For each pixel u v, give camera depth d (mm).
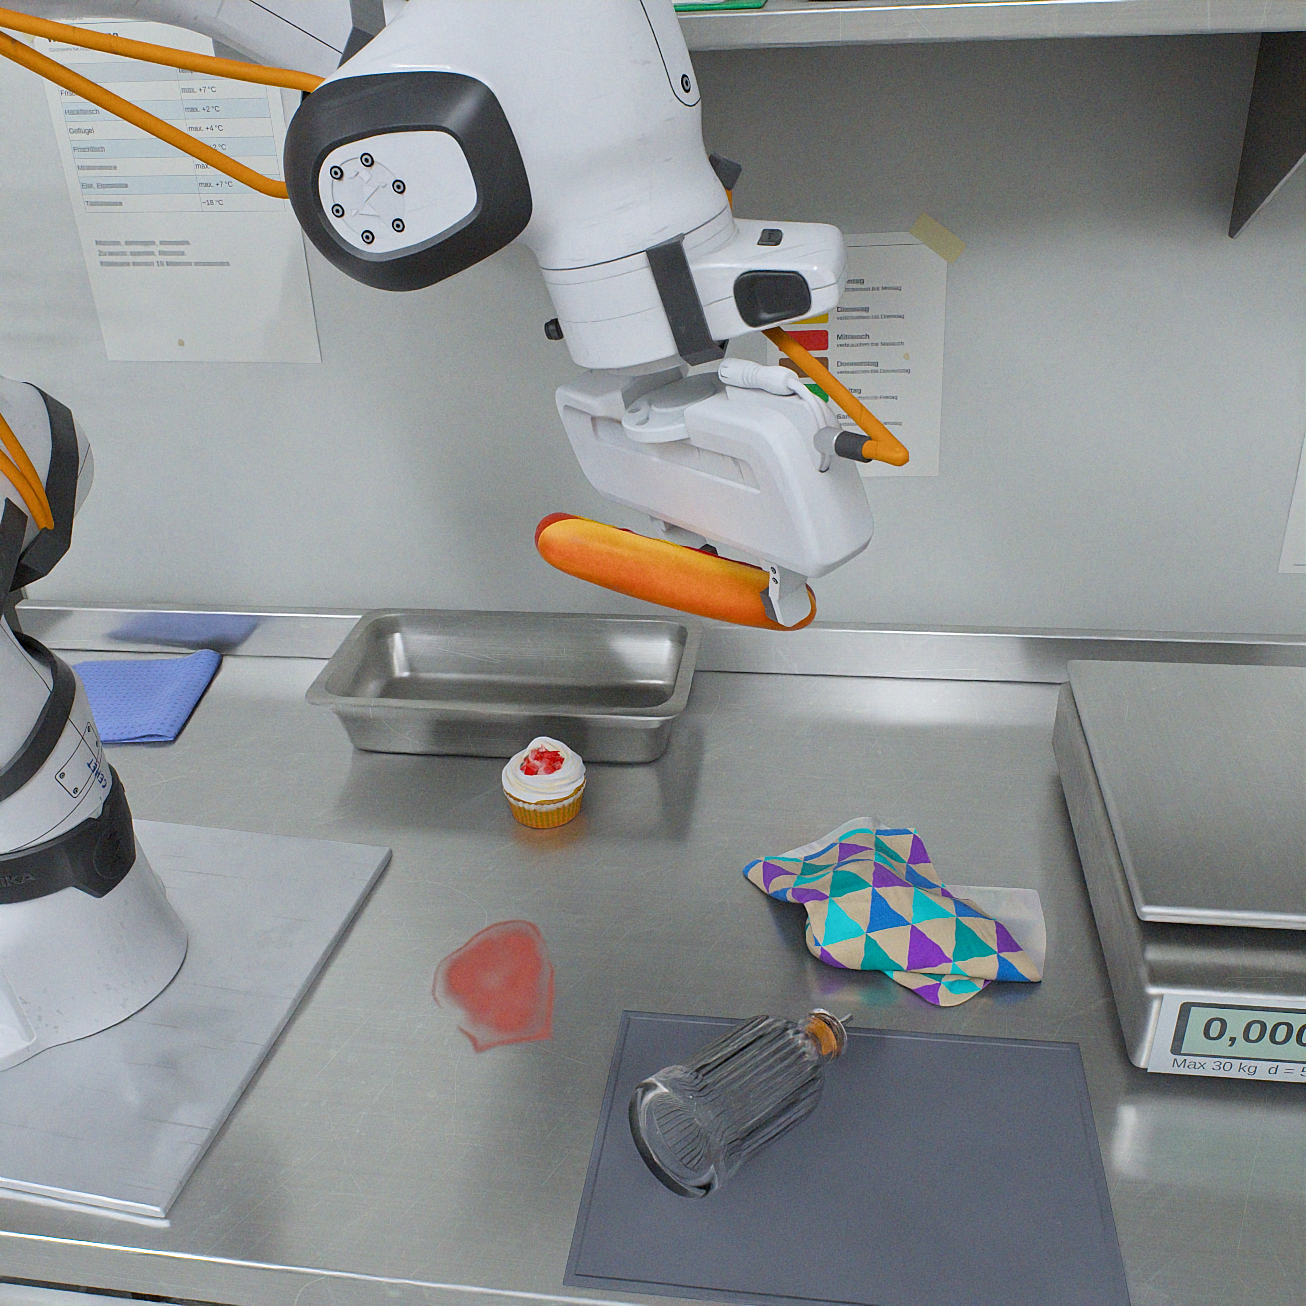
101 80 1032
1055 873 905
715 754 1061
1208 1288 620
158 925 833
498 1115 735
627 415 593
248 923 883
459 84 483
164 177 1065
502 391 1117
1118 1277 625
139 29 1008
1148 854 766
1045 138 953
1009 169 968
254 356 1133
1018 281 1007
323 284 1092
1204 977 701
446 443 1149
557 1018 802
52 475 717
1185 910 722
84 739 756
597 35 470
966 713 1100
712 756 1058
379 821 997
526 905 900
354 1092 755
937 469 1093
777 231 541
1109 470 1072
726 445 540
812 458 515
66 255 1113
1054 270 999
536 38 471
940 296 1021
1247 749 860
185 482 1208
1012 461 1081
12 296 1139
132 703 1171
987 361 1042
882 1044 768
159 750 1104
